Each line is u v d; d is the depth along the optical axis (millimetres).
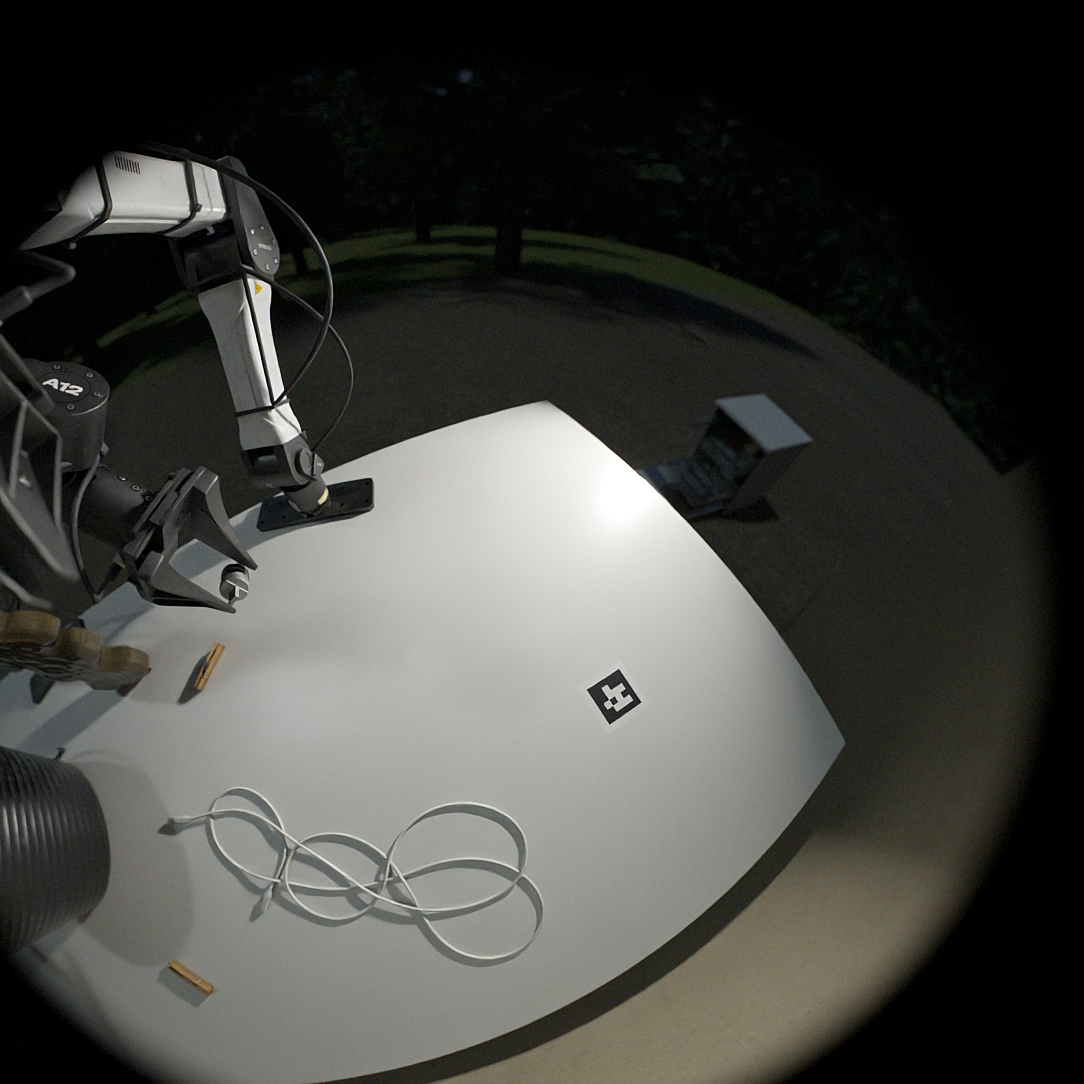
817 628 961
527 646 382
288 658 374
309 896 256
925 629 387
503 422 564
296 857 275
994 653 178
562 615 398
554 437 546
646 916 242
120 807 273
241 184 112
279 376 294
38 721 307
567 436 548
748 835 271
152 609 402
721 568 430
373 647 381
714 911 278
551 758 327
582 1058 148
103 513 147
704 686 356
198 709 342
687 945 248
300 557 437
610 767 321
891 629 515
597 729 339
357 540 447
